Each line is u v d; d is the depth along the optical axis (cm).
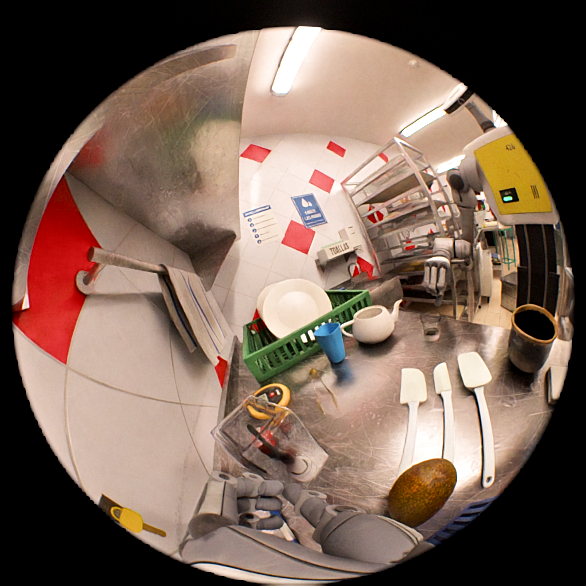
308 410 28.8
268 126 73.8
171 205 27.6
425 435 12.2
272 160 89.8
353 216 114.2
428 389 19.0
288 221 99.5
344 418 23.3
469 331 22.0
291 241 101.6
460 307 82.9
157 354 20.5
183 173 20.2
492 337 15.3
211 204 38.4
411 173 51.2
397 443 13.9
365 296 54.5
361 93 36.1
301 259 104.8
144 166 11.7
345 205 111.2
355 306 54.0
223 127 13.7
